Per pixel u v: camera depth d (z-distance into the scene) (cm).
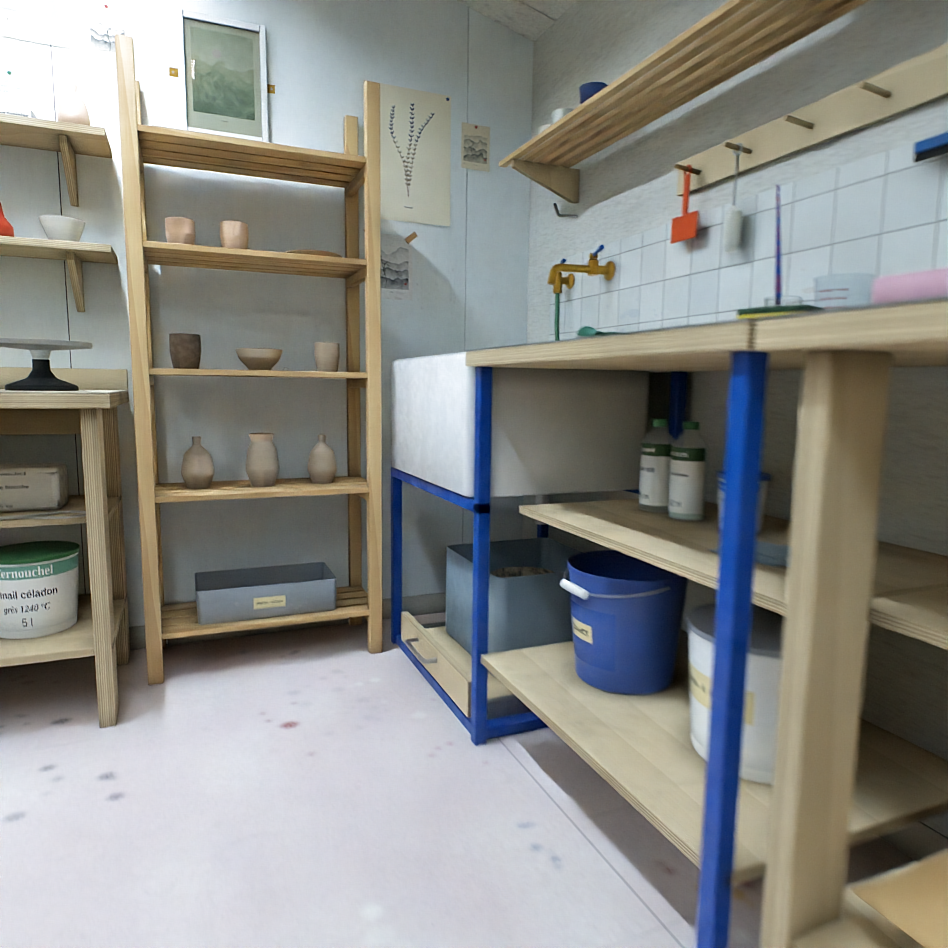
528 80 239.3
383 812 133.3
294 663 204.0
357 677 194.8
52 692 182.9
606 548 208.8
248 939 102.4
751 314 92.5
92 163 192.9
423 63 224.7
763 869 88.5
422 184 229.3
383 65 219.9
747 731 105.3
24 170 187.1
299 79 210.9
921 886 74.5
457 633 202.7
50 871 116.1
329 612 207.5
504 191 241.0
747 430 78.3
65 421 193.9
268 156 189.6
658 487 146.7
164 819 130.3
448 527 248.9
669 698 134.8
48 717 169.3
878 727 124.2
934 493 116.3
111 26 190.5
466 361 148.8
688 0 166.7
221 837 125.3
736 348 76.2
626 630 133.0
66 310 194.9
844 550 73.8
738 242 148.4
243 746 156.9
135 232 173.0
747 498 79.5
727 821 84.9
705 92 162.6
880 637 126.5
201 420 212.3
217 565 219.5
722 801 84.2
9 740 158.2
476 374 149.1
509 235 243.8
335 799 137.3
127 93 168.6
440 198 232.2
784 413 144.8
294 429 223.5
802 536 73.8
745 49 137.6
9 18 181.5
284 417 221.8
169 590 214.9
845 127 127.3
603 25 199.7
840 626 75.0
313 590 205.8
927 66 113.1
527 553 222.0
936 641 70.9
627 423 168.2
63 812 132.0
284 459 223.4
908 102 116.2
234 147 182.1
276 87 208.7
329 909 108.5
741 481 79.0
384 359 232.0
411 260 231.2
